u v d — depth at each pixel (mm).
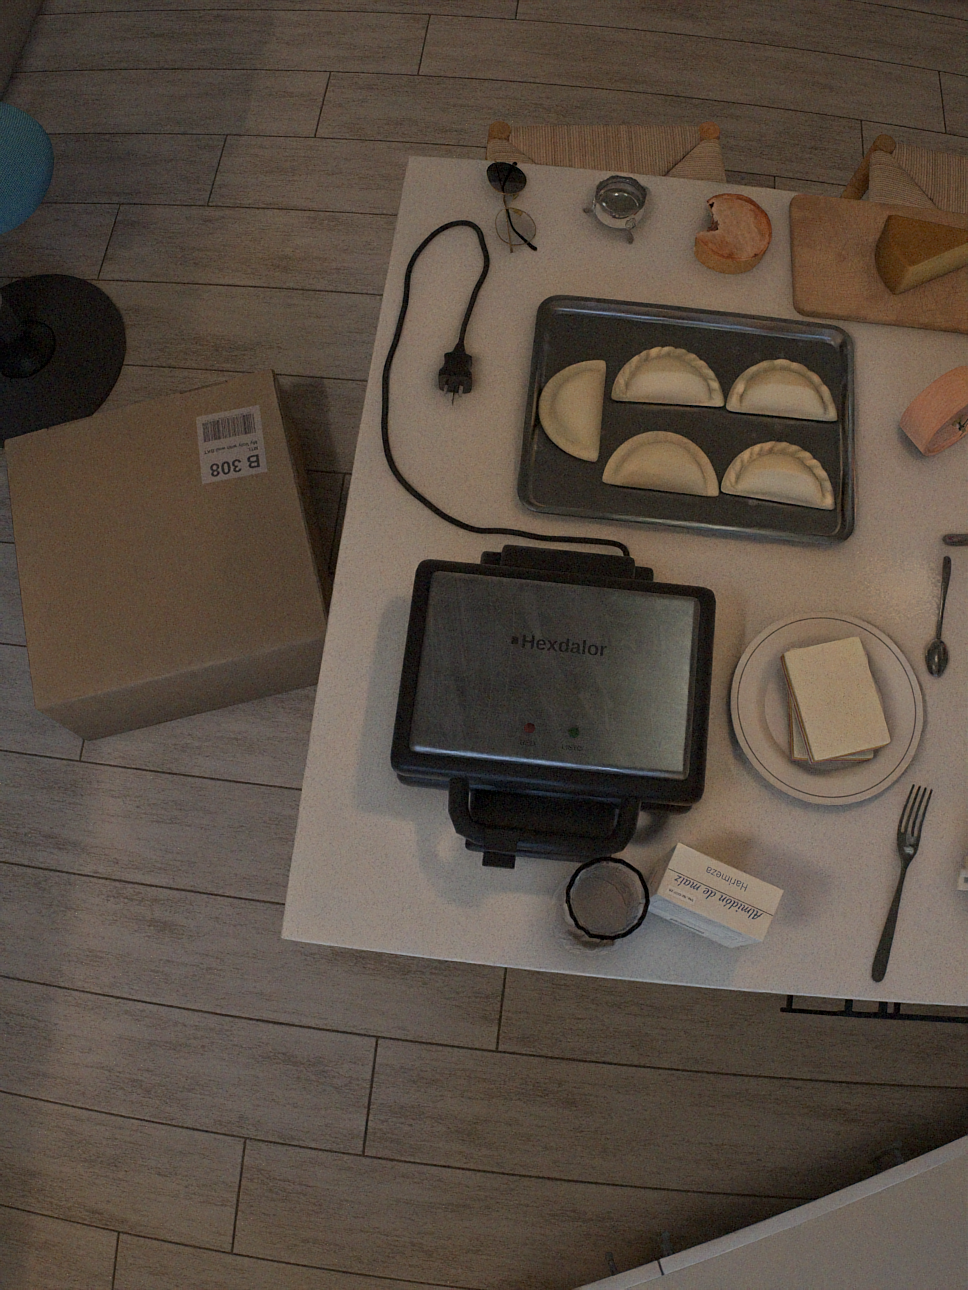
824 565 1206
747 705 1147
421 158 1366
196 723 2098
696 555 1211
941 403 1158
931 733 1152
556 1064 1917
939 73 2510
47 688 1852
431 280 1314
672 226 1330
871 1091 1887
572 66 2516
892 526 1217
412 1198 1857
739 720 1141
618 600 1078
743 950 1096
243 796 2058
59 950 1984
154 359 2316
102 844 2038
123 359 2310
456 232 1332
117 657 1864
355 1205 1855
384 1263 1825
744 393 1248
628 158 1651
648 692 1053
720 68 2510
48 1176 1870
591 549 1216
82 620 1884
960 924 1097
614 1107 1894
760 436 1247
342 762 1157
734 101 2481
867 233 1307
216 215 2416
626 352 1279
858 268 1293
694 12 2565
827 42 2535
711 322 1283
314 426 2262
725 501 1226
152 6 2615
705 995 1943
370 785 1150
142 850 2033
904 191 1628
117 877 2020
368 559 1218
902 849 1111
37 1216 1849
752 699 1149
